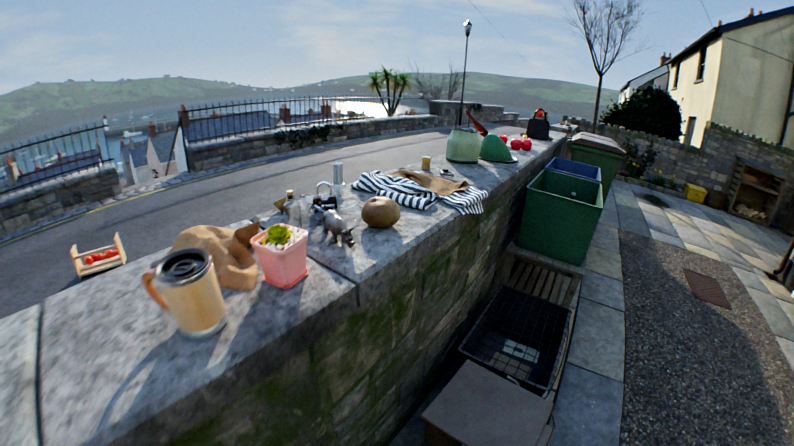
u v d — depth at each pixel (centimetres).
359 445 79.5
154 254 51.3
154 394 24.6
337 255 58.4
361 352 63.0
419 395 115.6
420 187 88.2
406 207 83.3
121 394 22.8
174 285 29.8
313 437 55.0
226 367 31.8
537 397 82.0
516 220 179.7
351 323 55.6
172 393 25.8
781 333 120.5
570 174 179.6
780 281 186.7
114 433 18.6
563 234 136.1
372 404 78.2
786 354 101.3
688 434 83.0
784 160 322.6
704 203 453.4
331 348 52.4
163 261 32.9
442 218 78.2
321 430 57.0
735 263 229.5
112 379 24.1
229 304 41.9
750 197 393.8
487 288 161.5
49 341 24.5
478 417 76.6
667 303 178.4
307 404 50.8
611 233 294.6
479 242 117.4
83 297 35.0
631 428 95.3
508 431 71.5
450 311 112.0
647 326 158.1
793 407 65.8
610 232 297.0
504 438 69.4
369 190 92.5
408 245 64.7
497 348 149.6
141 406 22.6
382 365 75.0
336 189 87.9
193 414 27.7
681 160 484.8
